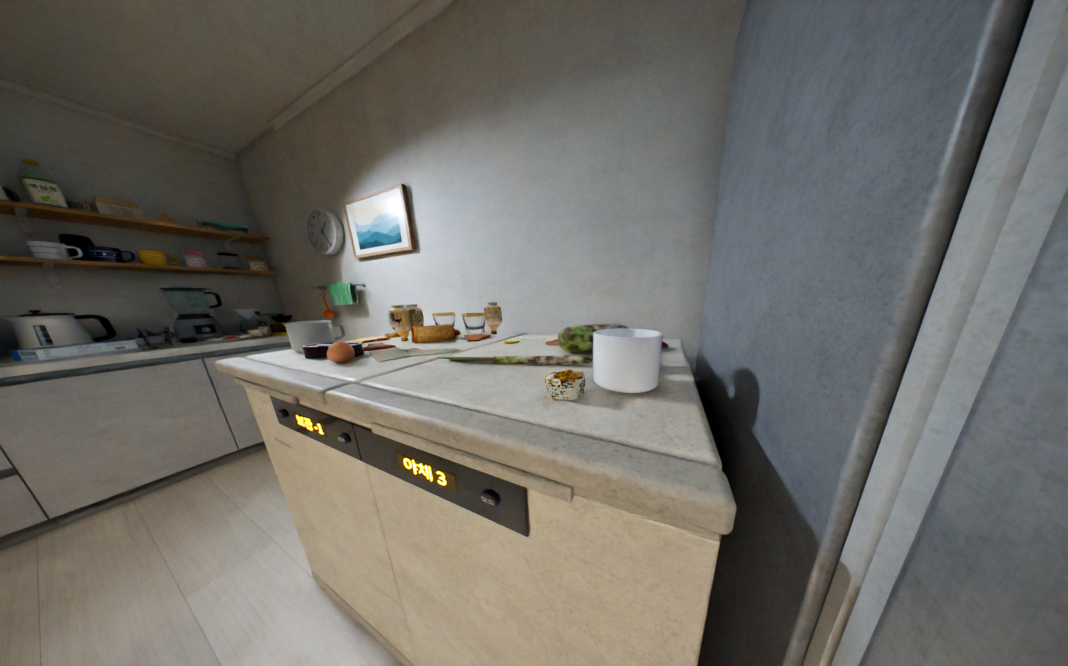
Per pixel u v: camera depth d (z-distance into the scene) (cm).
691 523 15.5
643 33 61.0
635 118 65.8
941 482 8.7
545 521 25.3
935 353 9.7
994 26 8.3
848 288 13.7
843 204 14.7
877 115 12.7
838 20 16.7
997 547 7.1
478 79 81.2
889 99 12.1
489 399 29.9
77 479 95.9
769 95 28.8
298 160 133.2
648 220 70.1
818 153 17.8
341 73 103.6
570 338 49.7
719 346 43.1
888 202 11.6
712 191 62.6
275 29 87.2
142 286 135.8
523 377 37.7
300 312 174.0
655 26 59.8
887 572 10.9
